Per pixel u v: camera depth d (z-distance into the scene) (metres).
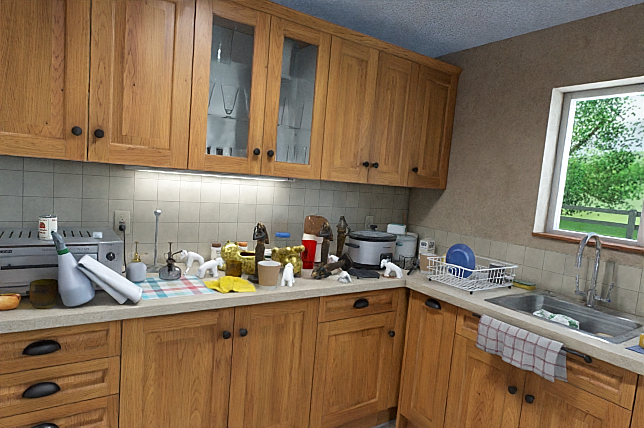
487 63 2.456
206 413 1.643
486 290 2.037
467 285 2.111
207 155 1.777
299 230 2.468
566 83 2.072
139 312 1.402
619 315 1.774
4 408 1.253
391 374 2.226
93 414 1.402
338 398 2.030
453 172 2.655
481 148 2.482
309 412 1.936
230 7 1.751
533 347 1.504
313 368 1.921
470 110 2.552
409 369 2.156
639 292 1.794
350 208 2.669
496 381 1.733
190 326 1.553
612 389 1.375
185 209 2.068
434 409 2.011
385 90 2.298
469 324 1.850
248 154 1.883
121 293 1.405
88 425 1.399
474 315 1.739
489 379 1.761
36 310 1.292
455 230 2.635
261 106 1.889
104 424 1.423
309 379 1.910
